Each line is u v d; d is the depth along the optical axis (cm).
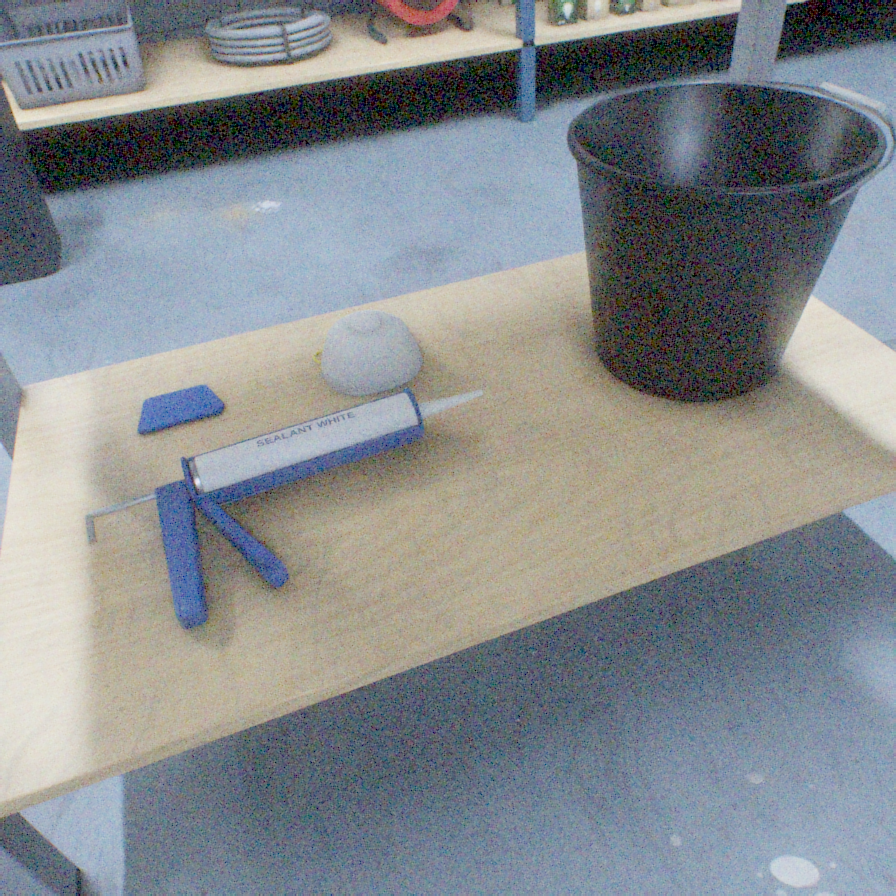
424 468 74.8
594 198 70.6
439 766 72.3
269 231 164.3
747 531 66.3
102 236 167.1
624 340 78.6
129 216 174.5
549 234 155.8
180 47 208.0
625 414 79.4
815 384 81.4
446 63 250.4
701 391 78.7
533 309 96.1
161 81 183.1
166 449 79.2
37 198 150.5
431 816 68.9
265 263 153.0
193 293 145.2
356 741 74.7
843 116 74.0
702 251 66.1
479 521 69.0
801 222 64.2
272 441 71.4
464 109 219.0
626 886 63.6
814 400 79.4
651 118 82.9
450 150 194.9
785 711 74.6
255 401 84.7
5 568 67.8
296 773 72.6
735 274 67.4
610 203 68.6
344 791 71.0
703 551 65.1
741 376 77.8
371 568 65.5
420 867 65.7
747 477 71.3
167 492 68.7
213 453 70.6
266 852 67.3
